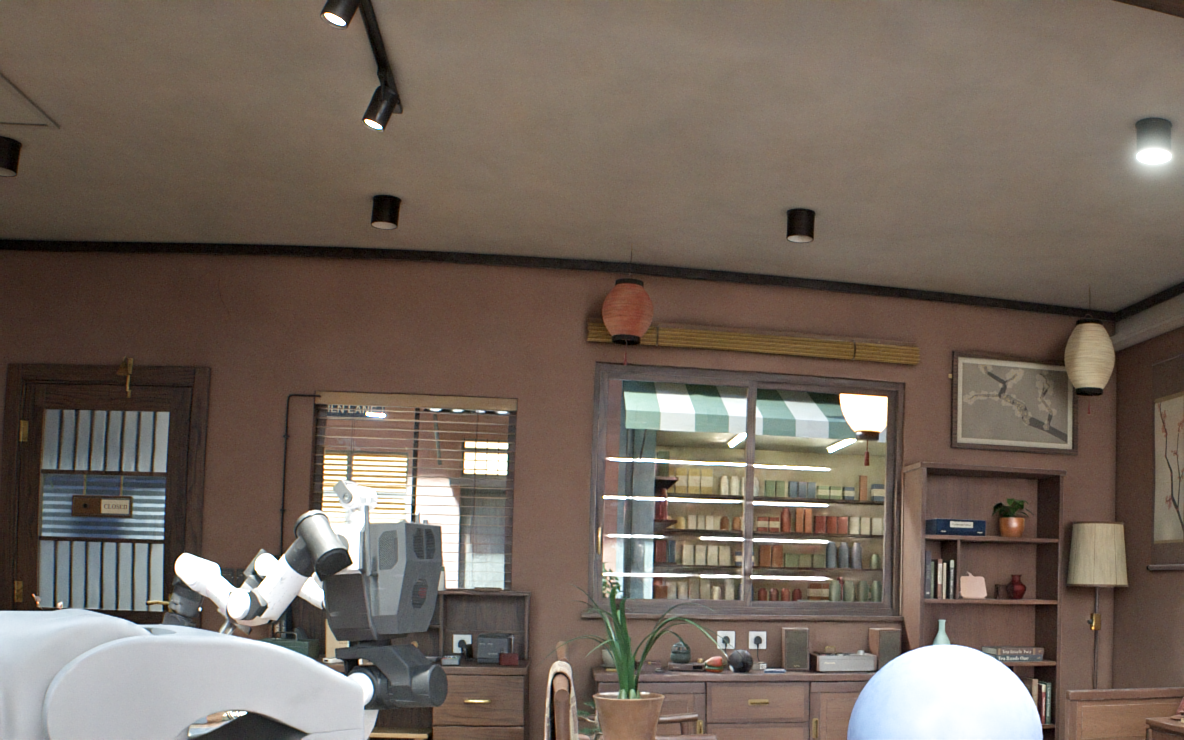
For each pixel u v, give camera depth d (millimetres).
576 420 5226
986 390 5977
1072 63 3139
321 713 360
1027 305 6045
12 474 4197
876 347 5679
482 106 3350
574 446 5223
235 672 329
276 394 4703
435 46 2893
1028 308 6047
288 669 348
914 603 5605
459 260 4990
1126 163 3942
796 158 3939
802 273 5517
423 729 4737
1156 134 3518
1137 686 5965
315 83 3041
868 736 2417
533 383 5152
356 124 3396
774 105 3460
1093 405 6216
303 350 4749
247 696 333
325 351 4788
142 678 301
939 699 2380
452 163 3840
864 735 2428
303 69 2933
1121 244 4944
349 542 2615
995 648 5725
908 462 5828
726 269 5433
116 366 4392
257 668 336
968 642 5921
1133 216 4544
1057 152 3858
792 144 3802
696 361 5437
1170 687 5260
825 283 5643
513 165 3904
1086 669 6187
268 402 4690
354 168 3804
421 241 4786
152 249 4434
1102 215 4546
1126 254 5098
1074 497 6169
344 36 2761
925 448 5862
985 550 5960
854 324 5728
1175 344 5658
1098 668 6214
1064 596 6142
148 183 3702
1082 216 4568
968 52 3083
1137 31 2919
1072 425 6156
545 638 5167
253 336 4658
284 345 4715
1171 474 5662
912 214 4585
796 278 5589
